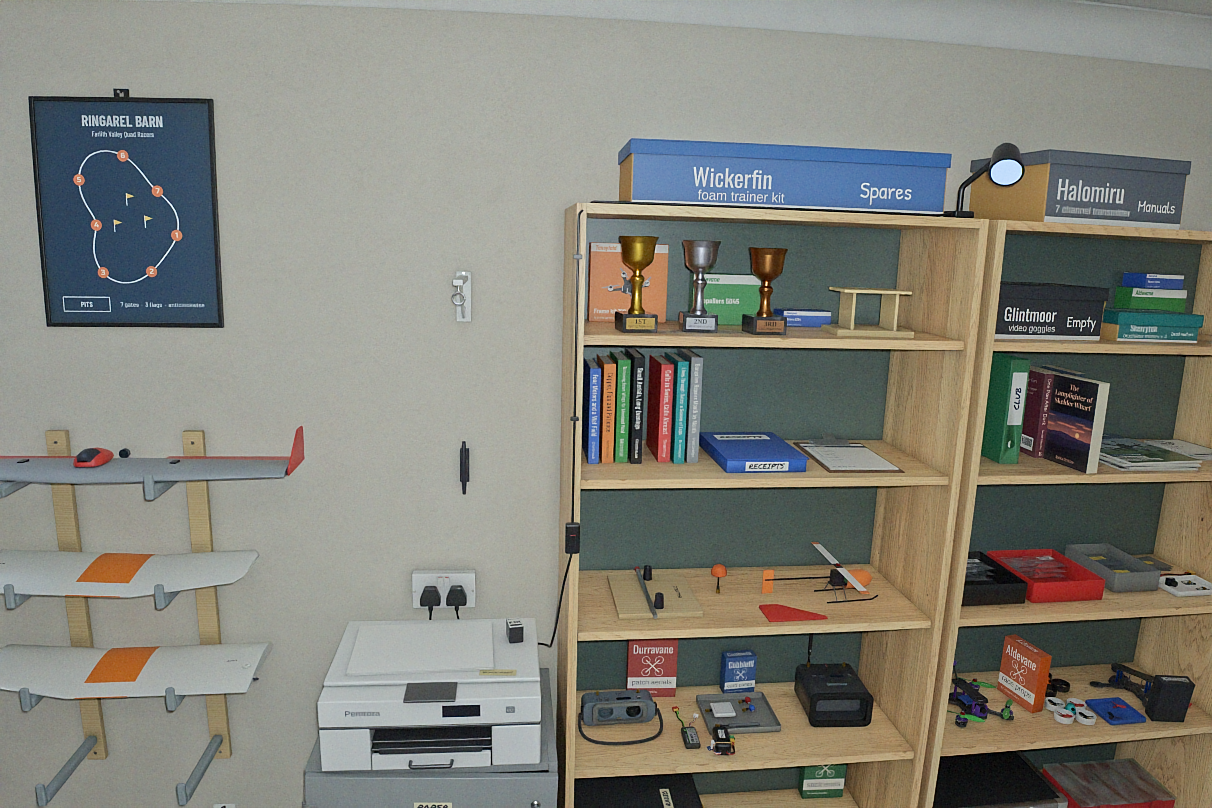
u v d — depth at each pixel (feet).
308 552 6.160
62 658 5.737
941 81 5.997
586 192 5.871
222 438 5.920
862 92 5.949
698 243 5.200
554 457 6.230
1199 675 6.442
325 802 5.154
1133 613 5.848
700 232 5.993
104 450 5.378
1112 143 6.240
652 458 5.729
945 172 5.131
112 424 5.810
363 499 6.127
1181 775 6.580
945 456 5.513
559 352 6.077
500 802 5.292
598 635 5.390
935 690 5.829
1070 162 5.181
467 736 5.290
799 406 6.343
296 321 5.819
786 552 6.574
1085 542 6.882
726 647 6.682
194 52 5.392
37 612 6.013
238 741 6.398
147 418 5.830
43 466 5.241
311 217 5.691
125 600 6.073
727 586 6.166
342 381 5.939
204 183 5.547
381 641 5.751
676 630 5.446
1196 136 6.307
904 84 5.971
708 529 6.458
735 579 6.300
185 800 5.553
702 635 5.475
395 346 5.933
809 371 6.296
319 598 6.240
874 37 5.879
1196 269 6.504
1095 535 6.880
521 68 5.654
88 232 5.520
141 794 6.397
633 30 5.687
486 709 5.184
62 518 5.841
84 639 6.036
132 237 5.561
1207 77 6.222
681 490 6.369
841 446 6.140
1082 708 6.341
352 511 6.136
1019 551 6.580
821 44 5.848
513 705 5.199
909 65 5.947
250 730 6.391
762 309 5.334
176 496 5.964
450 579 6.231
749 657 6.561
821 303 6.201
